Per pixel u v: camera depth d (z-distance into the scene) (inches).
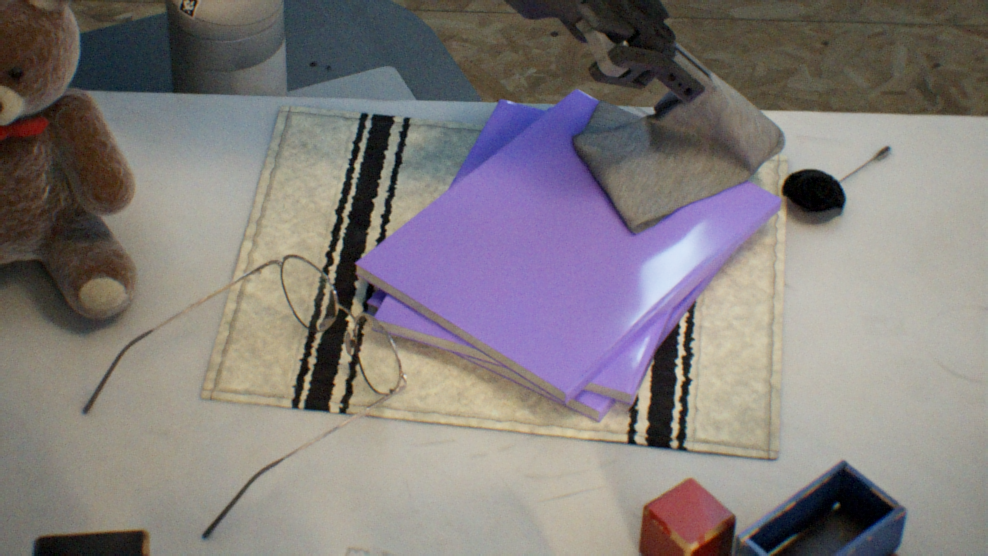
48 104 57.30
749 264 61.52
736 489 55.96
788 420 57.62
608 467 56.36
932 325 60.15
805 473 56.38
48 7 56.37
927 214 63.23
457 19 104.72
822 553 53.30
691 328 59.72
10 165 57.94
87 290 58.40
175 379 58.16
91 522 54.80
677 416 57.49
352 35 84.83
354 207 62.80
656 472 56.28
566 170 62.39
